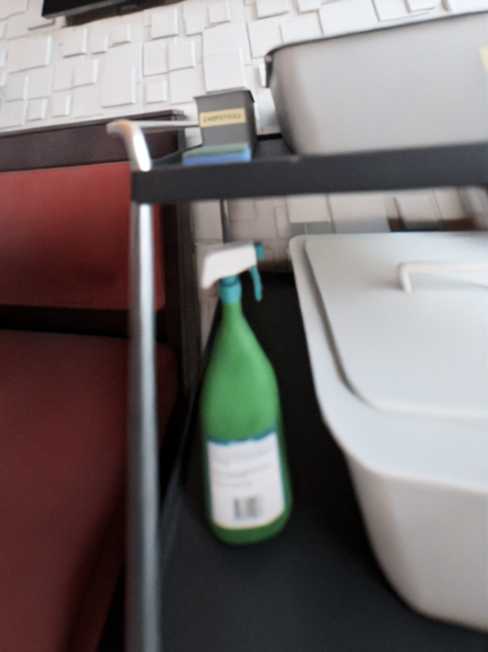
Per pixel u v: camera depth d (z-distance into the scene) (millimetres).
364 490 192
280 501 218
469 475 166
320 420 288
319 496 231
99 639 257
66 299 543
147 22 917
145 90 849
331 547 203
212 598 187
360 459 181
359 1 745
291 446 268
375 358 245
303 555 201
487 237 431
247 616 179
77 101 895
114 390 412
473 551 168
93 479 308
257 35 794
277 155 346
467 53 246
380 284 346
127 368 449
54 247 576
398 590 179
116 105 846
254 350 259
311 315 315
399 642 164
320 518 218
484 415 193
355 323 288
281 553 203
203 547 210
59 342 527
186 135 760
